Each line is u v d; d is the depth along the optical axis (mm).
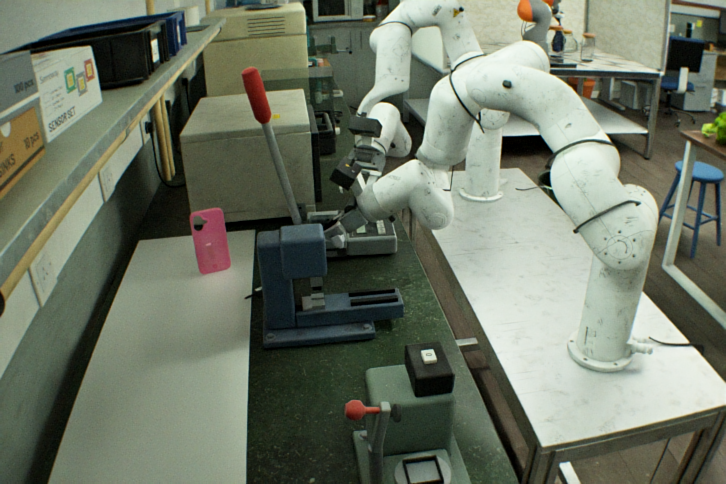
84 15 1226
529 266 1270
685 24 5926
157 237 1492
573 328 1059
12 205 368
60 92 530
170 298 1222
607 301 899
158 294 1237
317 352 1055
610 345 933
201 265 1296
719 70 6082
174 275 1310
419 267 1321
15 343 777
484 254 1323
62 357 1026
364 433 845
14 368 820
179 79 2273
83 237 1211
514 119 4450
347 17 5074
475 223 1468
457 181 1727
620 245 775
